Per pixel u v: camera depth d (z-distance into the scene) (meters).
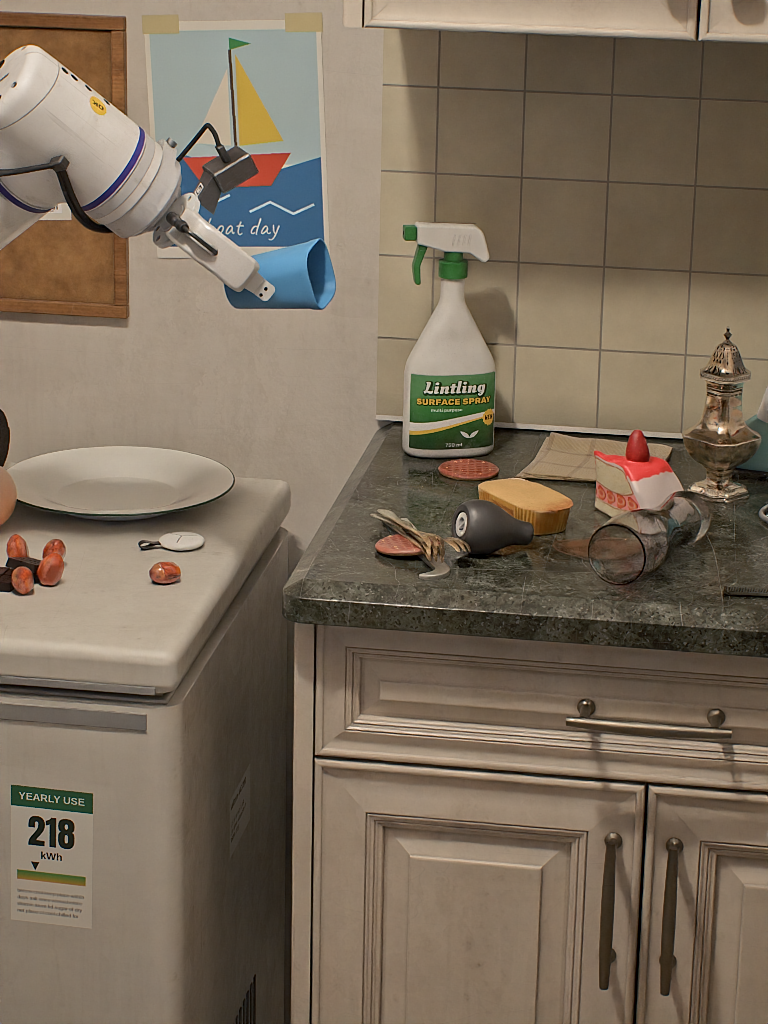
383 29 2.981
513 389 3.074
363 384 3.111
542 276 3.028
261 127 3.035
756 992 2.631
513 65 2.960
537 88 2.964
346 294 3.081
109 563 2.779
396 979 2.699
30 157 2.458
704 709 2.549
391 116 3.000
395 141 3.008
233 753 2.842
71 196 2.479
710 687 2.552
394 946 2.689
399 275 3.055
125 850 2.599
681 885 2.610
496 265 3.033
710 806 2.581
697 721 2.554
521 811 2.614
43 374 3.172
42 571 2.694
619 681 2.565
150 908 2.615
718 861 2.607
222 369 3.134
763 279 2.988
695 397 3.042
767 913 2.603
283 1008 3.272
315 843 2.657
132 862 2.602
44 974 2.657
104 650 2.539
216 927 2.813
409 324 3.071
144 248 3.104
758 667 2.529
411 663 2.595
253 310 3.105
